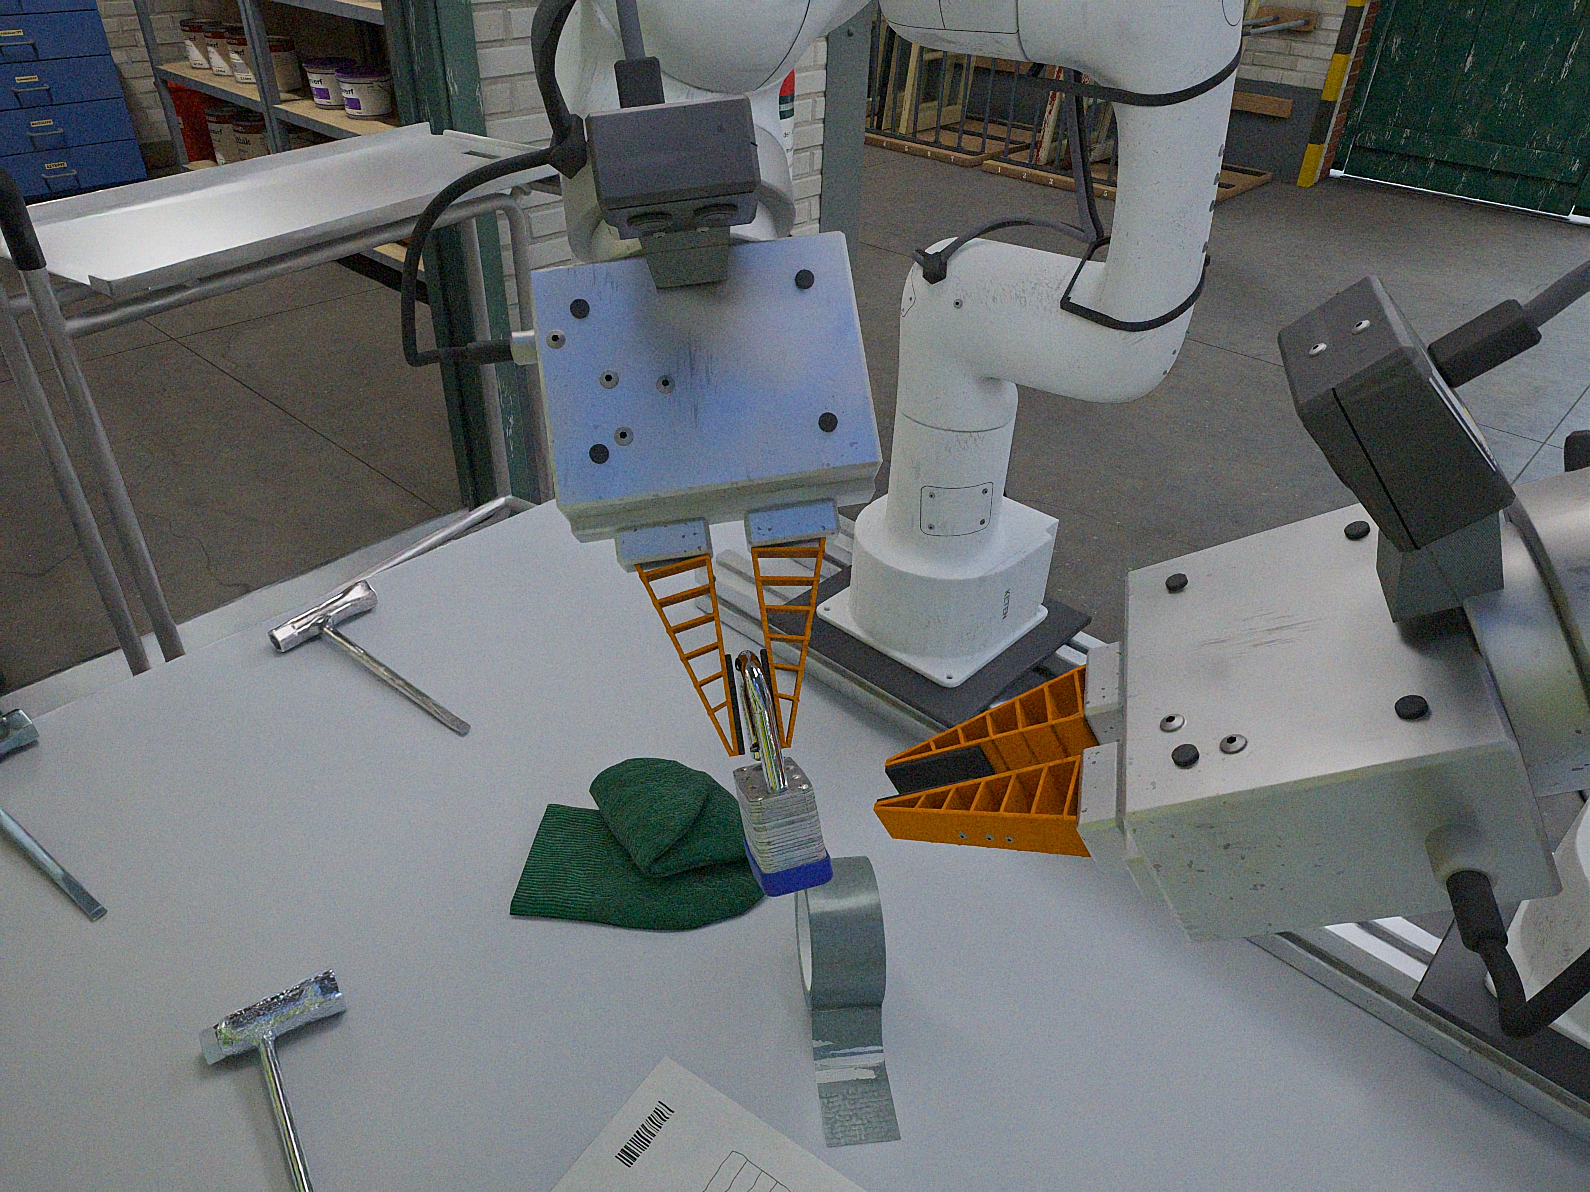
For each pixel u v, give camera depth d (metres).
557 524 1.007
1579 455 0.243
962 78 6.106
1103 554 2.500
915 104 5.769
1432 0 5.075
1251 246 4.549
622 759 0.752
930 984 0.610
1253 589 0.287
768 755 0.334
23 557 2.355
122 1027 0.573
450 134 1.811
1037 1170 0.525
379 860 0.671
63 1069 0.553
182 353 3.289
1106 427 3.059
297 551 2.407
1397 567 0.238
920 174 5.392
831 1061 0.568
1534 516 0.232
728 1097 0.551
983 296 0.641
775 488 0.346
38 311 1.181
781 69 0.336
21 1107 0.536
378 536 2.469
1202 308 3.899
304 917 0.634
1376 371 0.205
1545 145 5.005
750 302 0.342
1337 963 0.610
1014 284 0.634
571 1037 0.576
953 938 0.636
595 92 0.340
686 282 0.336
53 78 4.202
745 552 0.977
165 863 0.664
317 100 3.772
